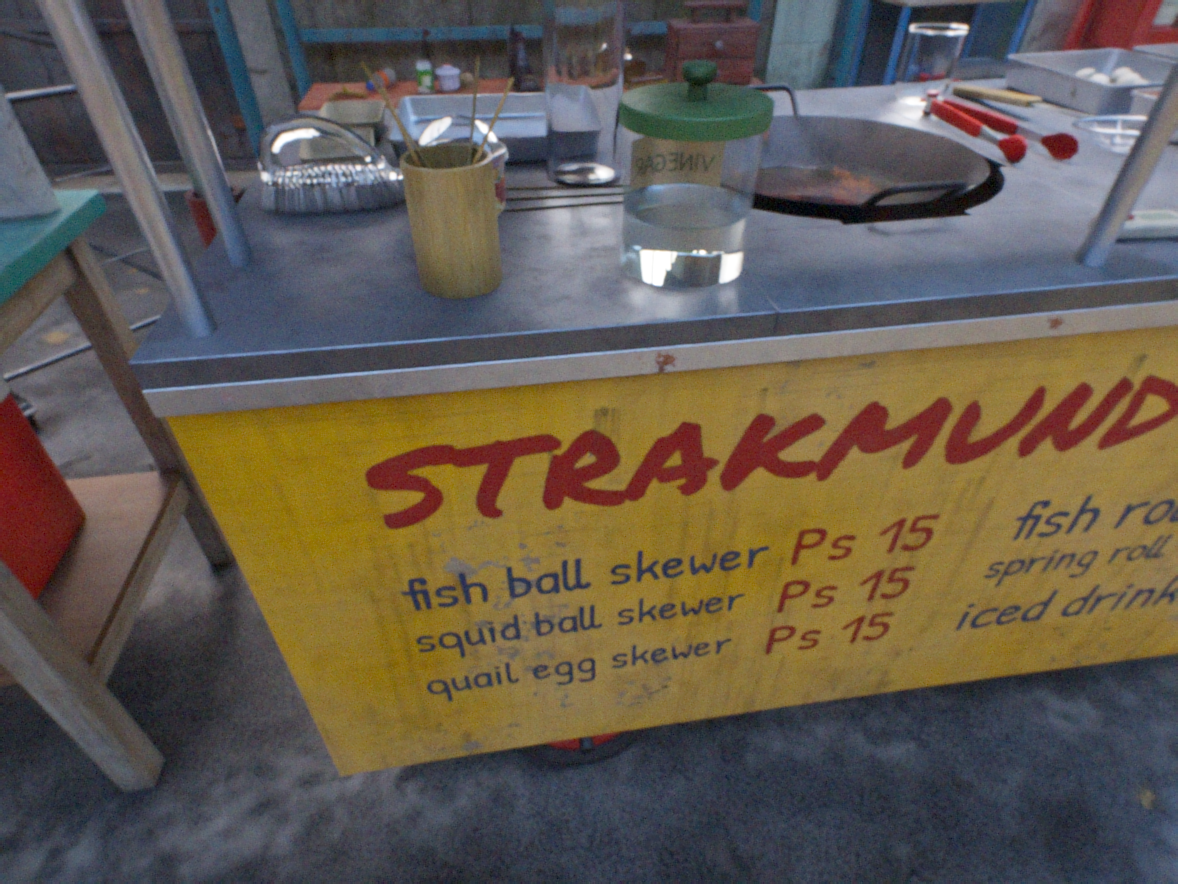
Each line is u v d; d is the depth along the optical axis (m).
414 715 0.854
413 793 1.044
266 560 0.647
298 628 0.716
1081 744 1.106
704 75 0.508
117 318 1.074
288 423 0.555
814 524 0.742
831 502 0.723
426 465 0.605
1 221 0.907
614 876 0.956
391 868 0.966
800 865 0.967
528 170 0.833
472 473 0.620
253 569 0.652
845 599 0.842
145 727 1.132
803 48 3.218
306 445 0.572
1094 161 0.834
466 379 0.541
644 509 0.685
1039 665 1.027
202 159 0.558
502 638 0.783
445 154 0.557
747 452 0.657
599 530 0.694
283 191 0.706
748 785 1.051
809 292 0.572
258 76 2.947
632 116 0.511
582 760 1.050
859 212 0.710
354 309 0.552
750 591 0.801
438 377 0.536
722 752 1.091
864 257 0.627
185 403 0.516
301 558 0.653
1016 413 0.681
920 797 1.039
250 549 0.635
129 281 2.433
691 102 0.520
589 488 0.654
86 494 1.191
